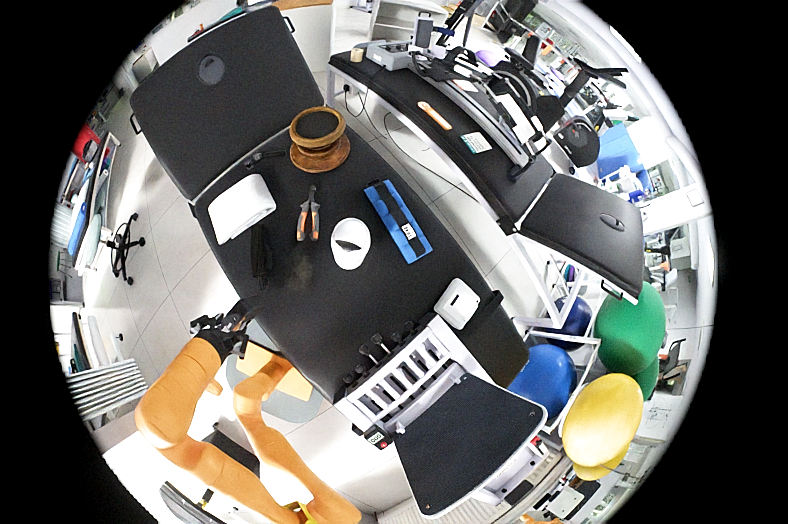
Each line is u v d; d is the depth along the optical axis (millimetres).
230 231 536
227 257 566
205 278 983
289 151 638
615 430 251
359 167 676
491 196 797
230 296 1008
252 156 612
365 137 1262
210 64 281
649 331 369
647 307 416
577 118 1188
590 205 661
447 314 615
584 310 984
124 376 387
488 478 196
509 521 382
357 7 1602
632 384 324
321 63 1187
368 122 1283
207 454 118
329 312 611
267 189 588
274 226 606
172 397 125
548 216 734
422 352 549
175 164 430
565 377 774
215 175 572
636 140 1168
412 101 764
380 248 659
